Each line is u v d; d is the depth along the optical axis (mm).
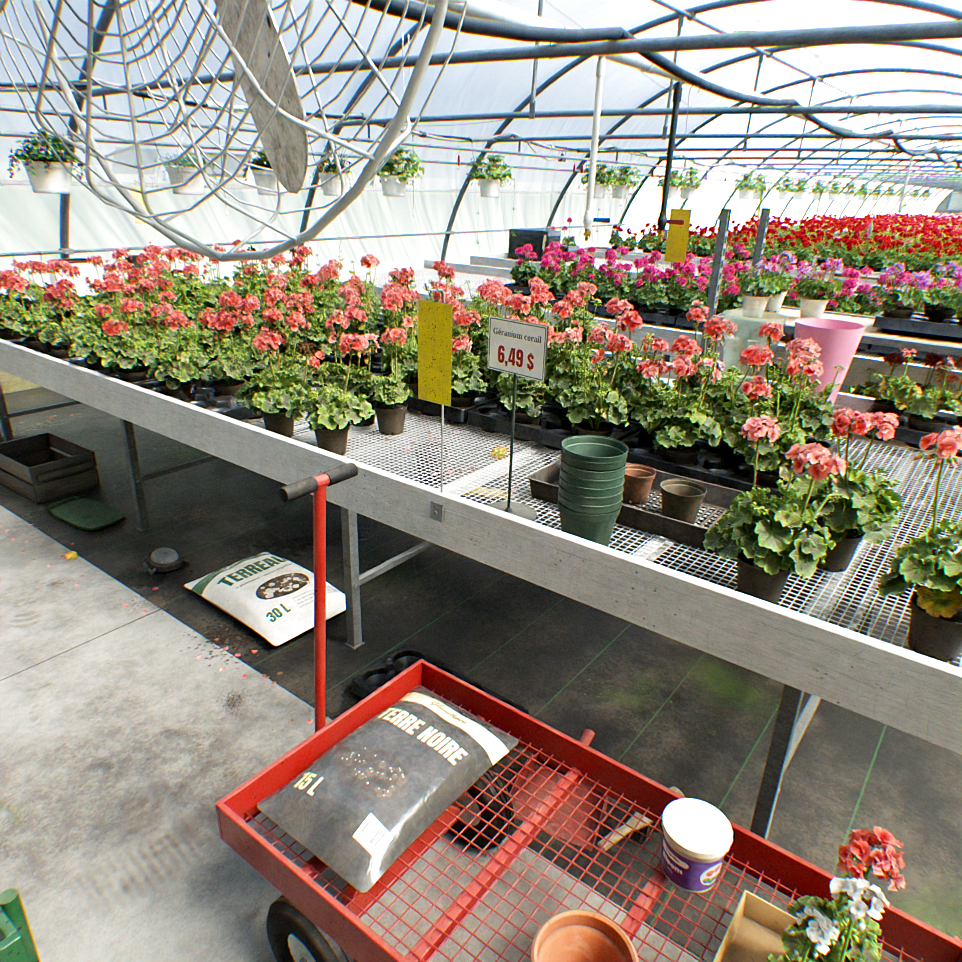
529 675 2488
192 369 2514
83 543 3281
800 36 2097
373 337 2428
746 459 1915
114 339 2847
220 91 5286
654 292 4493
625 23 6547
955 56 7516
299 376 2546
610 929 1113
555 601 2937
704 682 2480
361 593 2952
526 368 1689
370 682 2392
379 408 2408
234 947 1581
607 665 2553
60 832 1843
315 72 3283
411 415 2722
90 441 4527
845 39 2038
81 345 2811
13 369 3206
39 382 3071
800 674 1326
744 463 2076
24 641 2586
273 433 2159
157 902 1673
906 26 1945
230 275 6653
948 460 1233
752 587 1466
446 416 2537
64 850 1794
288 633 2584
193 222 6093
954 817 1970
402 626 2741
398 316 2965
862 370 3436
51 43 443
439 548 3335
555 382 2529
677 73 2832
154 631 2665
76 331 2991
